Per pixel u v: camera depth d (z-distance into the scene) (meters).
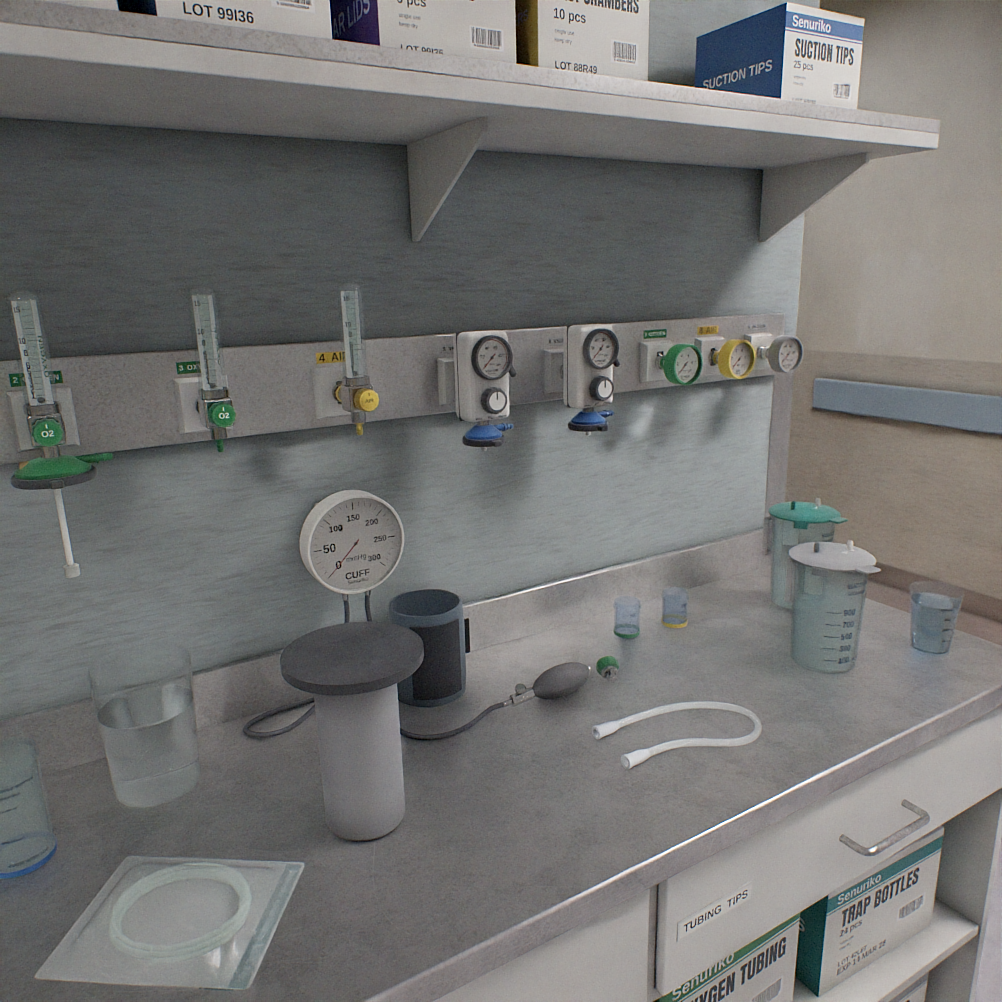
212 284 0.953
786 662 1.191
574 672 1.102
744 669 1.173
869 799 1.003
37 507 0.908
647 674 1.166
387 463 1.123
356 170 1.013
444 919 0.726
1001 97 3.031
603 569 1.367
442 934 0.709
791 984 1.132
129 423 0.922
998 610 3.343
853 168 1.226
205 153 0.919
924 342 3.439
